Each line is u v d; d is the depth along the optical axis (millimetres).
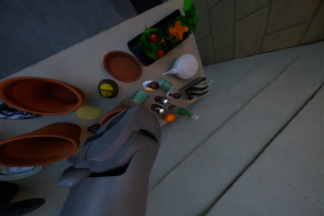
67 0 576
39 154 236
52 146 267
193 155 347
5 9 495
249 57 775
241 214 199
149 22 279
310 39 531
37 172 322
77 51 233
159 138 146
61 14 589
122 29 256
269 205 193
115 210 55
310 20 484
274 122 310
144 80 359
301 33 533
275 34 598
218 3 645
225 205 219
